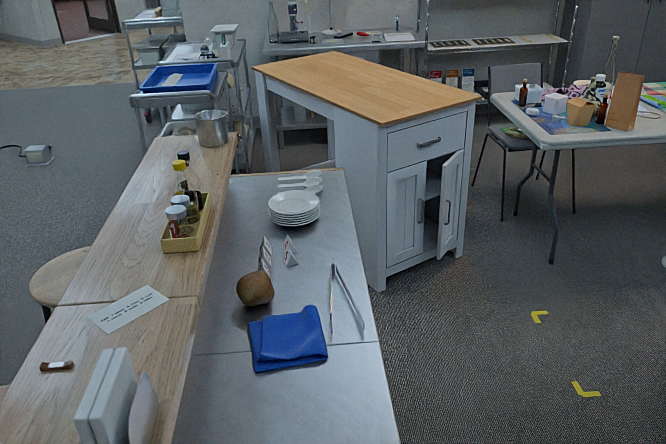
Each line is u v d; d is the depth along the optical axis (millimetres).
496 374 2261
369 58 4130
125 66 7203
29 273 3052
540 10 4629
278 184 1823
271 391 1039
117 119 5322
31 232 3454
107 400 685
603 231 3188
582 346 2381
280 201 1617
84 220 3563
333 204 1684
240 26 4531
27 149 4369
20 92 6311
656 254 2963
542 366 2289
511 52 4785
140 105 2839
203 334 1188
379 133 2352
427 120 2474
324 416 983
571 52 4541
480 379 2241
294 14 4191
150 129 5033
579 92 2887
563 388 2182
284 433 955
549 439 1979
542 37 4584
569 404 2112
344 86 2788
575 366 2281
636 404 2099
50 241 3347
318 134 4746
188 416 995
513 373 2262
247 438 949
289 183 1826
